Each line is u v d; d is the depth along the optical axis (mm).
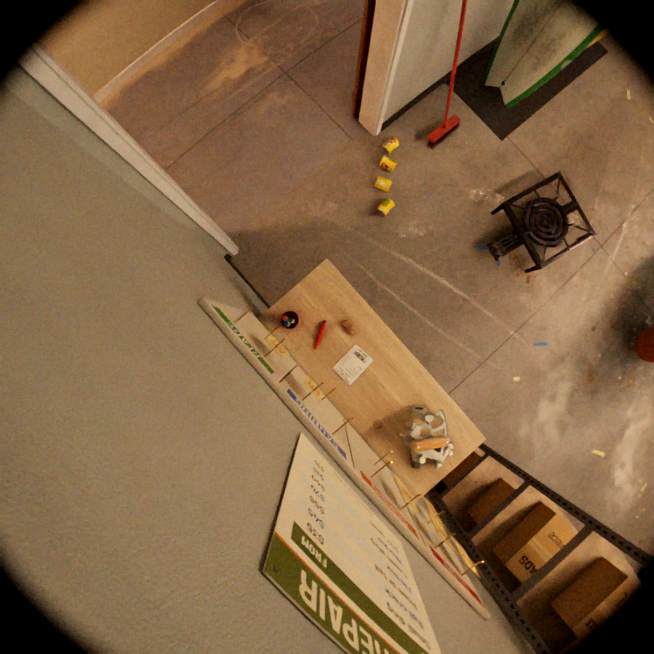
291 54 2450
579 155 2427
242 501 330
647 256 2403
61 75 685
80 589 141
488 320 2386
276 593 262
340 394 1434
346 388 1435
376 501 751
